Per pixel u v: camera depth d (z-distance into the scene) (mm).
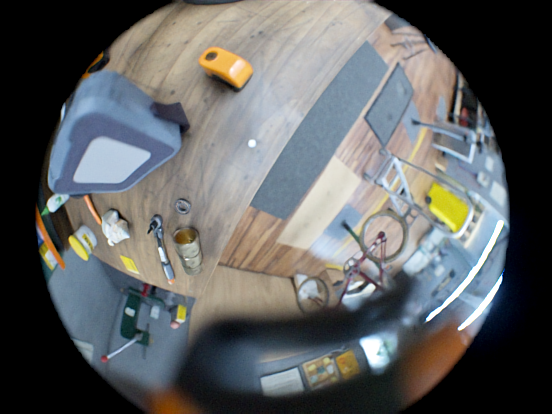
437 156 1345
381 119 945
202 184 218
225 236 294
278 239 1606
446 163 1172
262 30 80
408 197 1344
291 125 191
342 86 750
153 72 81
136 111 53
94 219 171
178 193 216
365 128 1005
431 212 2584
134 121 56
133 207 201
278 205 1339
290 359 1004
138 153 94
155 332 614
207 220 261
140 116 59
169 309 748
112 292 473
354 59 561
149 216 223
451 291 2357
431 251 2704
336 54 112
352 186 1377
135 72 63
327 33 82
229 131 180
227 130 178
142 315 646
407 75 540
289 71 135
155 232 230
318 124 952
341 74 677
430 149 1230
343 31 72
